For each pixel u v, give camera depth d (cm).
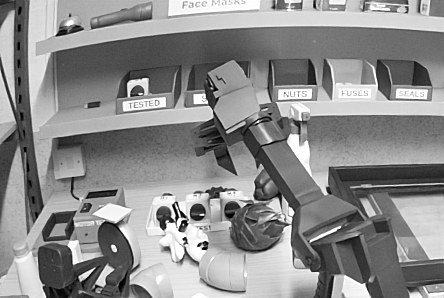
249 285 88.7
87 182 114.9
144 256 91.3
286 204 109.7
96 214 79.0
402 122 140.7
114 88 105.4
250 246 94.7
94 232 88.5
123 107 94.8
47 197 111.1
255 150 62.3
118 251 82.4
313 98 110.9
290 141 104.2
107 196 94.8
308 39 118.8
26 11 81.1
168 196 101.4
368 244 56.2
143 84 99.1
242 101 62.9
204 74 112.8
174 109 99.3
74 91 100.6
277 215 96.7
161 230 98.3
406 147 145.0
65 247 45.5
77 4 89.5
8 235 109.5
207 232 102.7
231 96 62.8
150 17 93.6
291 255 99.3
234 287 83.6
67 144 107.4
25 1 78.7
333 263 55.5
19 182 104.8
